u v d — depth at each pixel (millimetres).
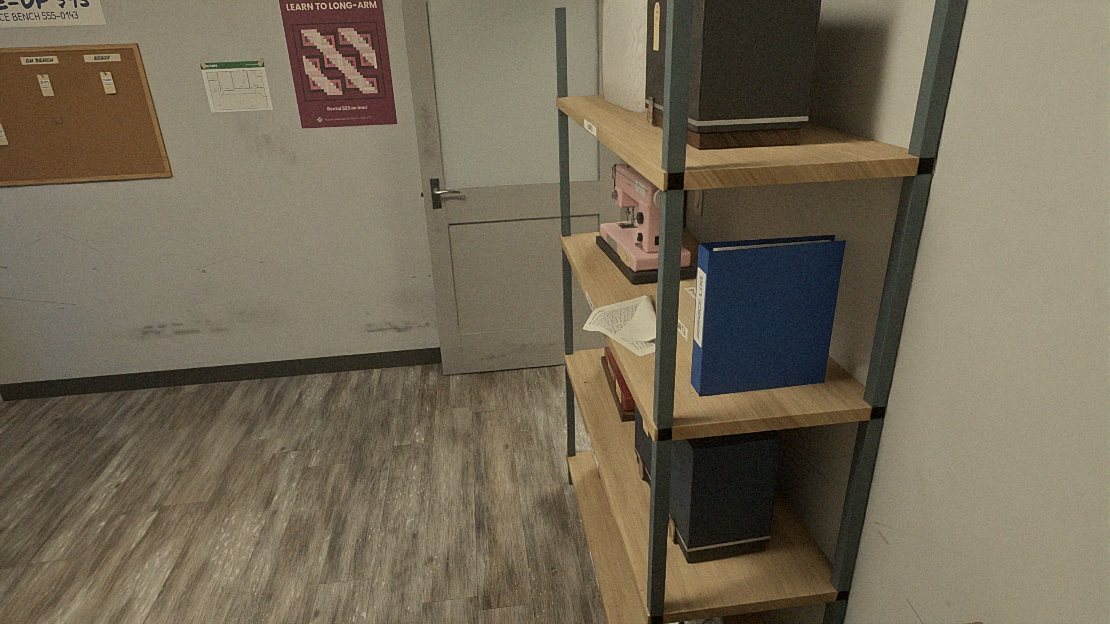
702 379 1267
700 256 1209
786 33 1093
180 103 3052
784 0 1072
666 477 1233
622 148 1256
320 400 3407
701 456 1377
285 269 3422
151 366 3537
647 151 1167
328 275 3463
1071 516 855
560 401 3321
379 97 3148
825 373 1307
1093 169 786
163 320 3446
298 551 2415
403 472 2827
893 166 1045
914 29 1077
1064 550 870
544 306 3526
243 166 3196
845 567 1388
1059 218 838
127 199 3188
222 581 2293
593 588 2211
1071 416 843
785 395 1277
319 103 3125
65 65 2921
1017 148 893
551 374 3582
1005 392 948
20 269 3254
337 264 3446
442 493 2691
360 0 2977
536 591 2208
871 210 1233
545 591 2206
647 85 1476
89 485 2815
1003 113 912
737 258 1177
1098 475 812
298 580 2286
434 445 3004
